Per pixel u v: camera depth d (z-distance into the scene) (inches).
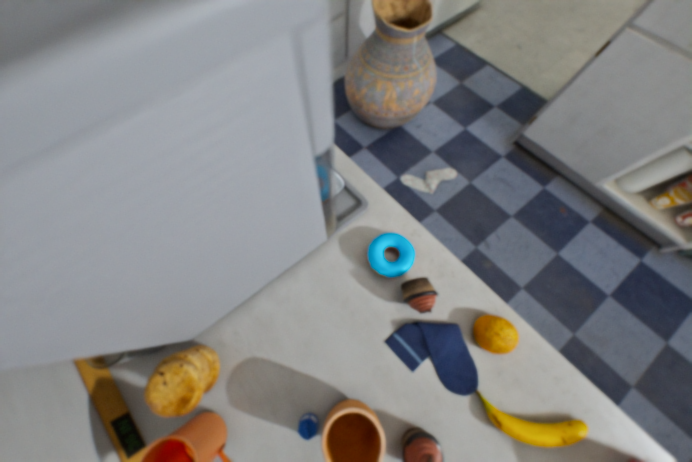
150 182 6.18
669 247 50.59
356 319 18.80
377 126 57.98
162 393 13.96
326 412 16.83
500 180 58.13
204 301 14.16
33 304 6.79
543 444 15.34
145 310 10.77
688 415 42.50
